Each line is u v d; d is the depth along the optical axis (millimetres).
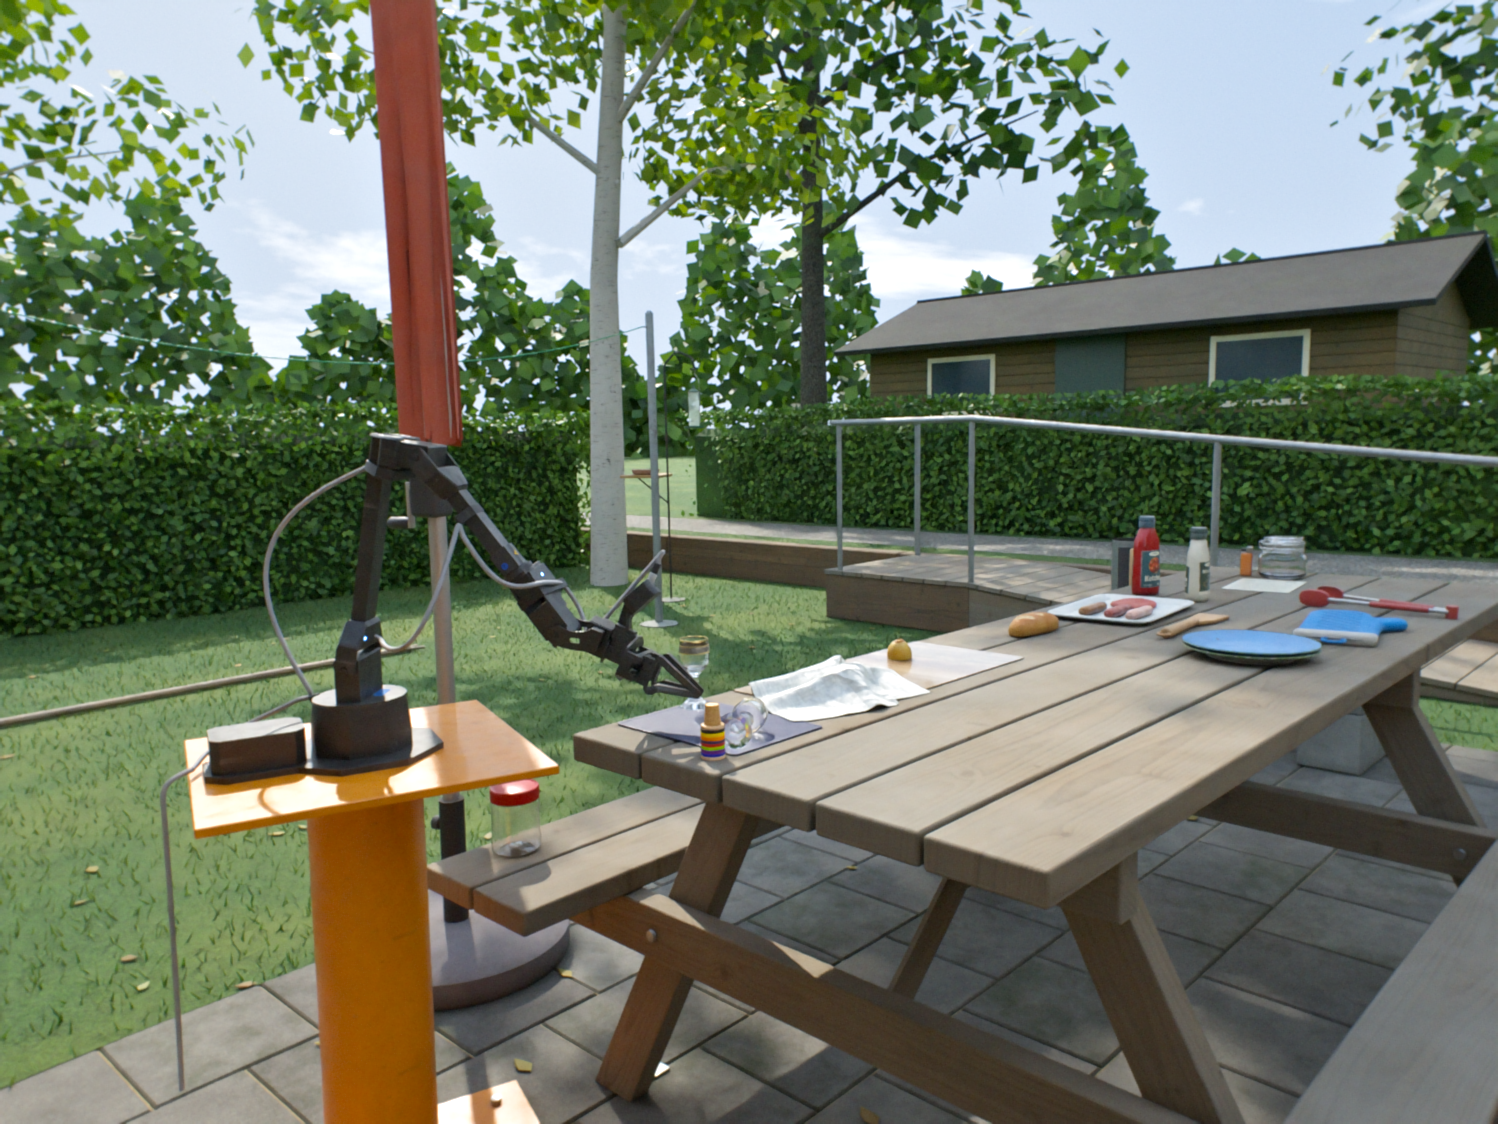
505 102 7621
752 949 1627
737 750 1437
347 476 1539
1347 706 1717
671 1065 2053
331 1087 1546
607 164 8057
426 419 2300
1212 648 1907
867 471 9702
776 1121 1885
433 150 2269
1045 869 1049
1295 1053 2073
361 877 1497
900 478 9541
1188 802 1281
